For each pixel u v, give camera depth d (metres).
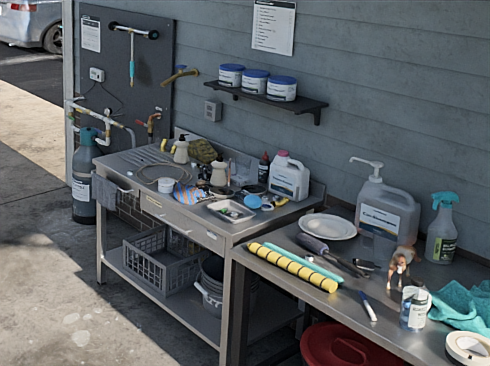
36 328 2.744
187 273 2.884
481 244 2.008
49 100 6.323
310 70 2.461
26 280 3.116
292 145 2.594
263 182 2.641
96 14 3.637
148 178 2.690
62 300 2.950
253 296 2.545
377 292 1.860
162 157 2.958
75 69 3.976
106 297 2.974
